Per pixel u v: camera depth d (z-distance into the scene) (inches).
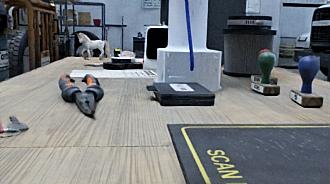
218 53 25.11
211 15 44.14
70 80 23.68
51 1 206.18
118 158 11.60
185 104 20.16
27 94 22.50
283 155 11.94
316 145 13.14
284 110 19.78
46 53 177.36
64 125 15.43
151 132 14.72
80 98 19.01
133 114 17.84
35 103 19.84
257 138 13.83
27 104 19.52
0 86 25.31
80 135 14.03
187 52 24.86
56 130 14.63
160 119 16.96
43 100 20.74
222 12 44.22
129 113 18.03
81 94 19.82
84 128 15.05
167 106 20.00
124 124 15.87
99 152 12.12
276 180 9.86
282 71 41.44
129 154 12.01
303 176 10.20
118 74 33.54
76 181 9.75
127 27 399.94
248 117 17.86
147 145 13.03
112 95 22.96
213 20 44.28
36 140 13.25
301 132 14.86
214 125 15.62
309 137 14.16
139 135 14.24
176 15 26.22
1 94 22.26
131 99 21.78
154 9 399.55
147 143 13.25
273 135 14.30
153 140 13.64
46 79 29.49
